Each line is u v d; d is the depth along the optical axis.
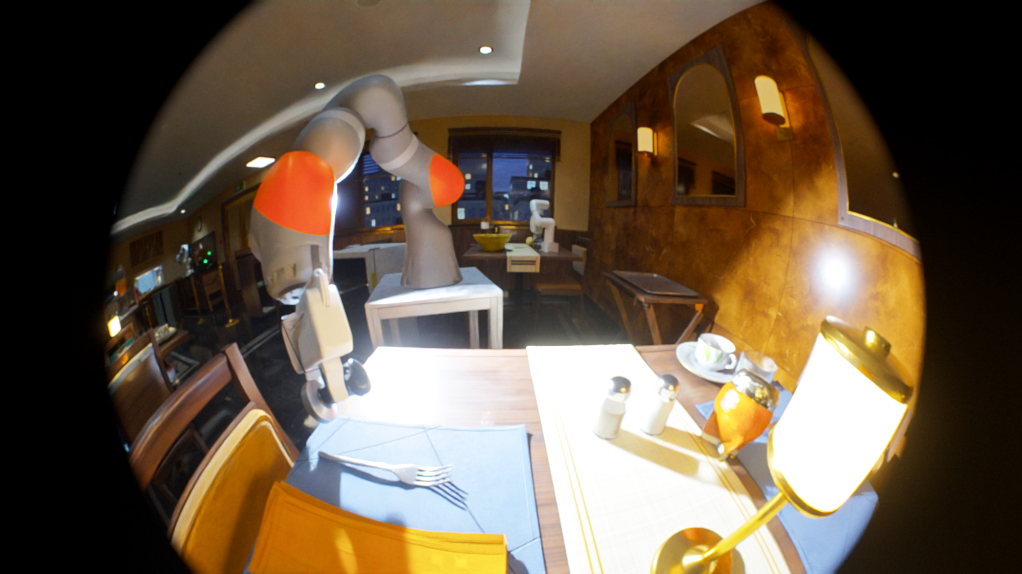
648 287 1.151
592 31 0.837
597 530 0.179
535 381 0.424
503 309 2.935
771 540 0.088
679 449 0.263
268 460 0.214
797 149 0.372
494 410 0.356
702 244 1.147
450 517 0.193
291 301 0.248
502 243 1.983
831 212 0.313
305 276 0.226
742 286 0.876
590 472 0.250
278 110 1.288
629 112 1.607
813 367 0.060
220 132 0.869
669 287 1.183
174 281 1.985
